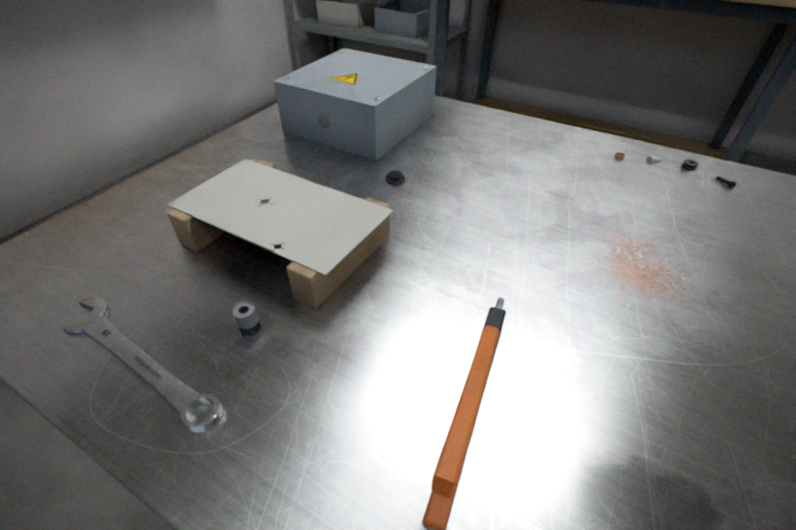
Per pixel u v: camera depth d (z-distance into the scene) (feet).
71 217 1.801
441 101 2.612
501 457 1.072
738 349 1.298
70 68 5.584
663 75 6.663
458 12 7.658
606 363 1.266
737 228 1.713
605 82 7.126
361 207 1.571
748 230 1.703
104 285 1.514
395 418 1.148
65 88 5.619
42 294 1.485
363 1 7.675
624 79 6.961
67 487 3.734
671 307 1.419
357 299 1.456
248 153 2.175
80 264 1.593
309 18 8.252
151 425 1.140
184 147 7.384
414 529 0.959
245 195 1.633
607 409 1.162
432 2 6.515
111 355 1.301
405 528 0.961
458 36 7.497
